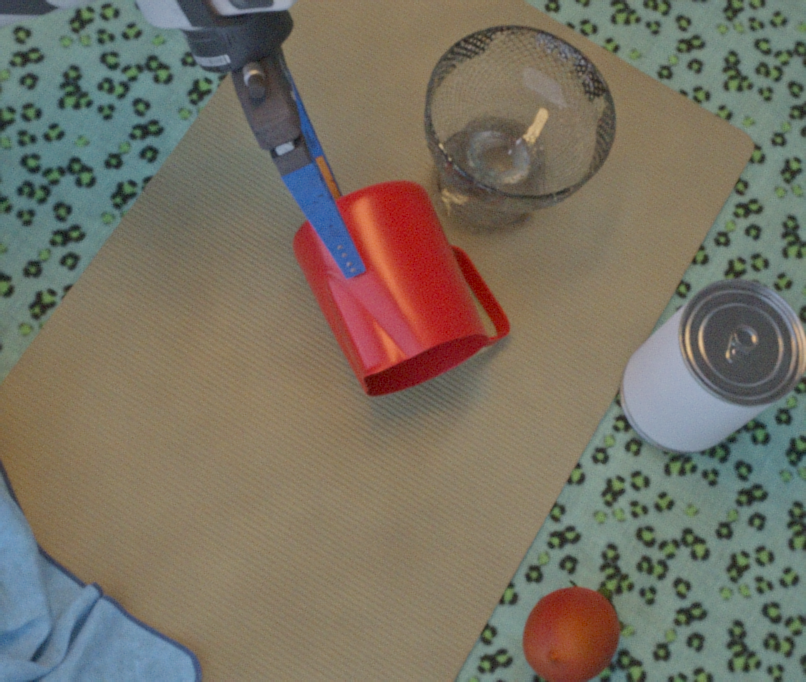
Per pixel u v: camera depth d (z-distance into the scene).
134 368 1.130
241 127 1.201
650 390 1.130
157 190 1.175
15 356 1.124
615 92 1.260
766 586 1.156
